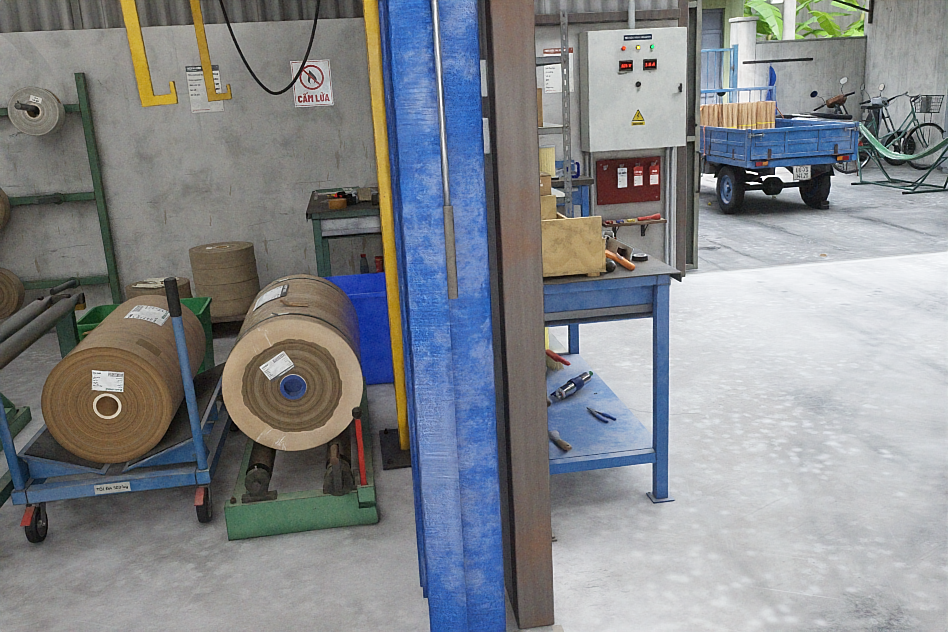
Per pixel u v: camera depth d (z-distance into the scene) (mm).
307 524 2992
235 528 2954
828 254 6971
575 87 5981
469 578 2249
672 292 6024
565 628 2390
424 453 2137
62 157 5585
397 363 3500
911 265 6439
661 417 2998
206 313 4510
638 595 2524
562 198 4085
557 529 2920
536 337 2180
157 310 3503
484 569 2248
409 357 2318
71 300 3848
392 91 1916
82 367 2963
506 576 2557
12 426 3995
